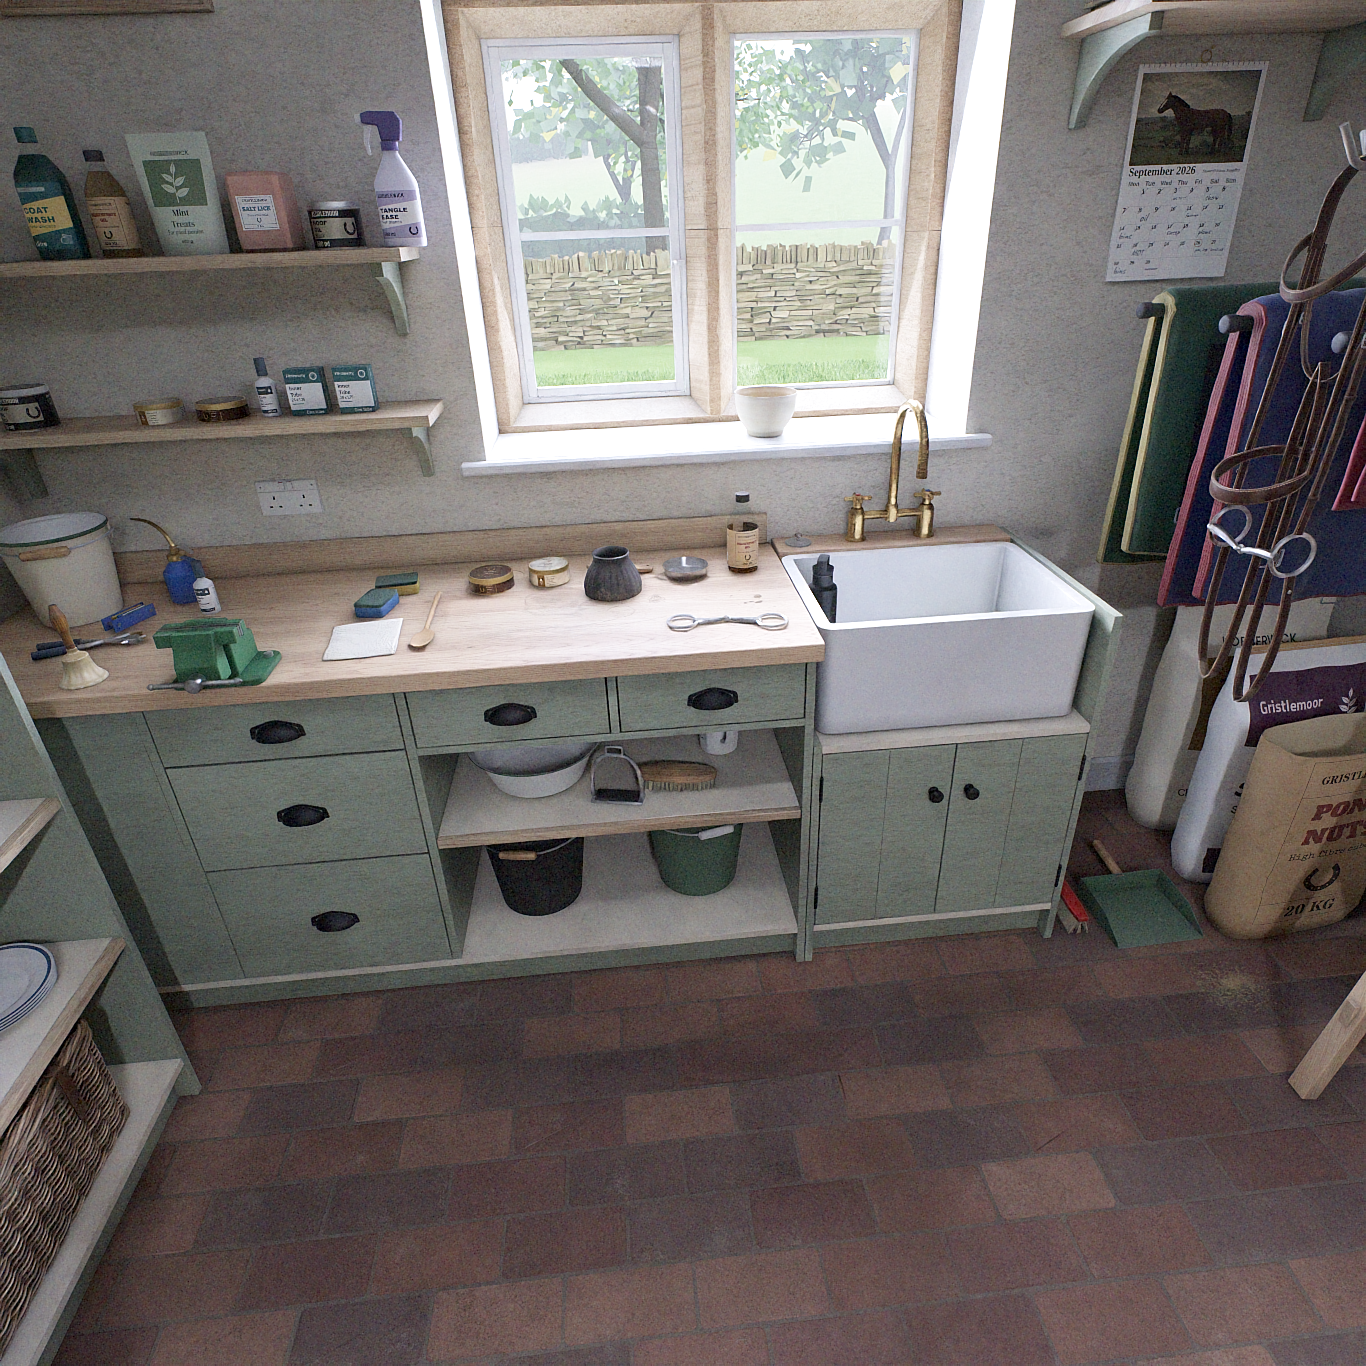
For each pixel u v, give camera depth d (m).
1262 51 1.838
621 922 2.129
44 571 1.820
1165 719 2.399
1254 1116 1.750
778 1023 1.991
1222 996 2.016
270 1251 1.582
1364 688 2.126
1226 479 1.684
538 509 2.157
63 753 1.690
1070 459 2.226
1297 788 1.929
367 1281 1.531
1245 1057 1.871
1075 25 1.729
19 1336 1.366
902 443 2.129
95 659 1.750
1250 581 1.338
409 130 1.761
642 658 1.678
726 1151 1.722
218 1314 1.493
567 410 2.384
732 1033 1.971
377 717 1.716
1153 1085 1.819
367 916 1.952
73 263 1.644
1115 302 2.052
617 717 1.769
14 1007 1.465
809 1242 1.564
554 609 1.898
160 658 1.744
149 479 2.035
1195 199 1.948
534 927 2.124
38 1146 1.443
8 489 1.998
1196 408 1.882
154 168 1.662
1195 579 1.801
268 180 1.651
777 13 1.995
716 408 2.375
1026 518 2.292
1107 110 1.862
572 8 1.936
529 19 1.958
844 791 1.913
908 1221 1.591
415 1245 1.582
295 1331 1.466
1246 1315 1.438
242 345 1.919
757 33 2.056
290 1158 1.740
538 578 2.009
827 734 1.894
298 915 1.932
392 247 1.749
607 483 2.142
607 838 2.421
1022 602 2.088
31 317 1.855
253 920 1.927
